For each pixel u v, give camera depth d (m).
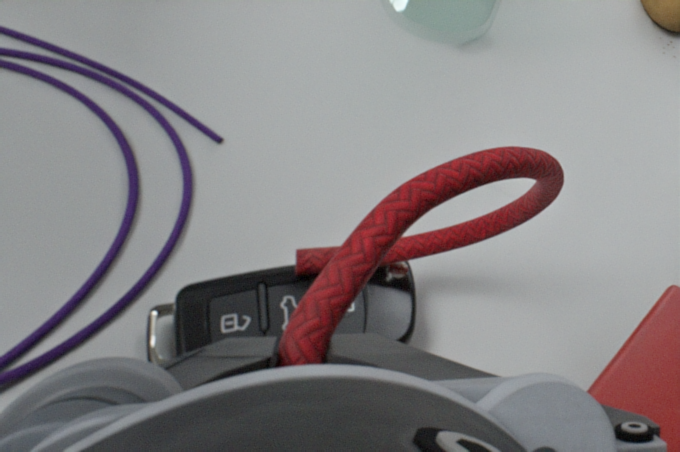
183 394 0.060
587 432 0.074
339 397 0.055
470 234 0.265
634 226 0.350
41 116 0.285
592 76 0.422
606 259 0.330
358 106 0.343
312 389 0.057
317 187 0.304
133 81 0.306
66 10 0.324
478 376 0.126
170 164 0.289
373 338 0.156
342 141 0.325
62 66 0.301
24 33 0.305
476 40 0.408
